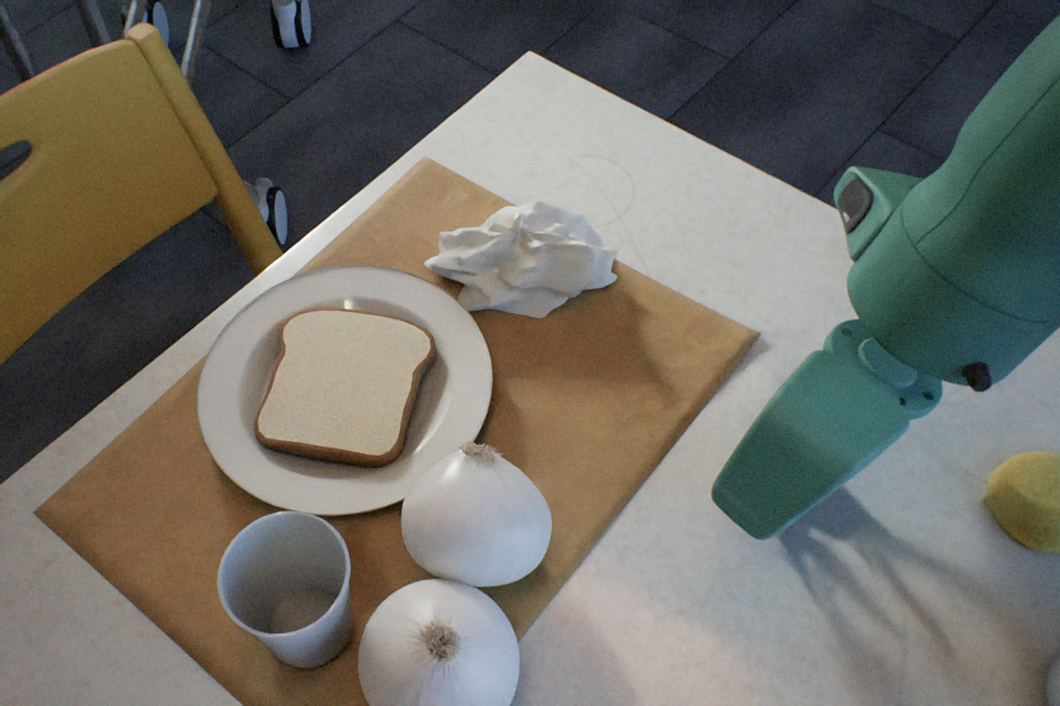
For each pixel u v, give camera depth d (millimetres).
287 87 1995
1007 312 435
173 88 924
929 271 445
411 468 637
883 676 562
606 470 644
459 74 1974
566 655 582
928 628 574
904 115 1814
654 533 618
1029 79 398
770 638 578
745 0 2020
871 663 566
